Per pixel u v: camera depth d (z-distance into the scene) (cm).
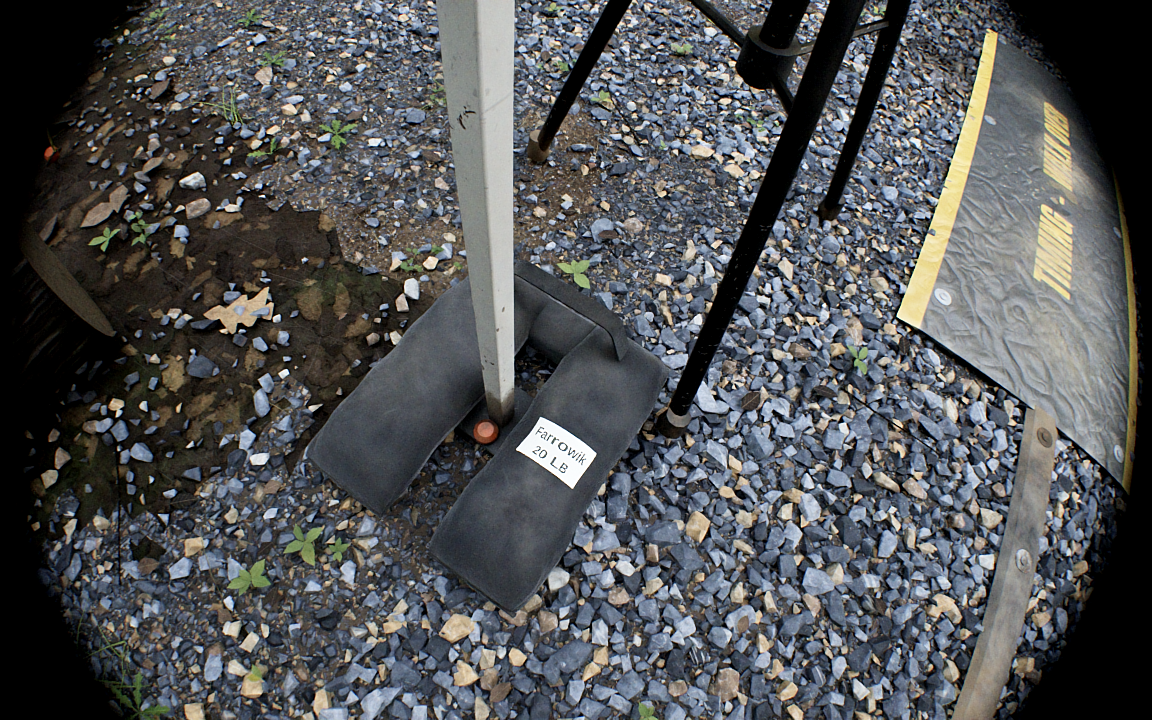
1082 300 85.8
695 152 91.3
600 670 53.4
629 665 53.7
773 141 96.2
